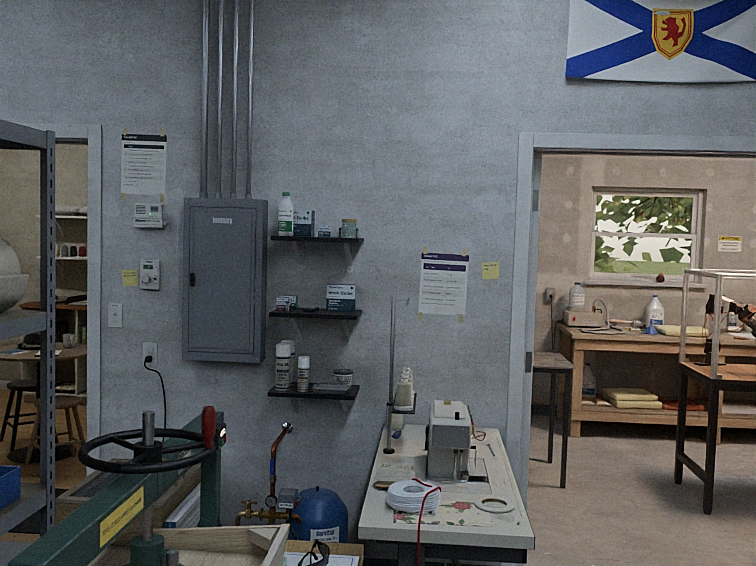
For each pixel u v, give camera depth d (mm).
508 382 3350
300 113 3357
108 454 3531
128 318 3481
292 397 3197
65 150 6950
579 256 6635
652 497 4674
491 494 2473
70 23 3415
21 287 1732
